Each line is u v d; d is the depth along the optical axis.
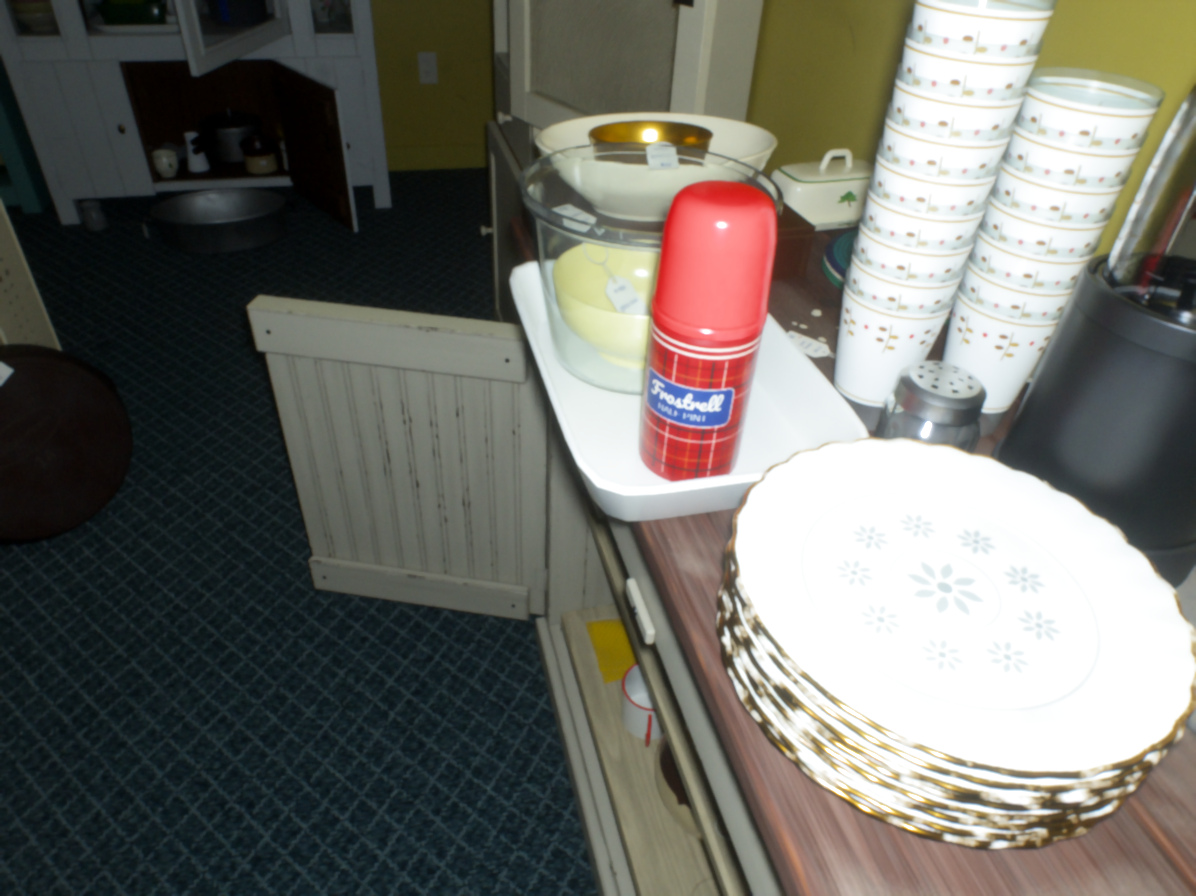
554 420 1.101
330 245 2.712
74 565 1.510
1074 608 0.411
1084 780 0.329
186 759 1.210
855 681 0.357
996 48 0.457
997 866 0.366
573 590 1.320
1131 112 0.474
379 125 2.823
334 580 1.367
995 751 0.330
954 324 0.604
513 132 1.652
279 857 1.102
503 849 1.127
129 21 2.513
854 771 0.362
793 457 0.481
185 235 2.557
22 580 1.474
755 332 0.497
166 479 1.720
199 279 2.470
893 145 0.516
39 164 2.848
